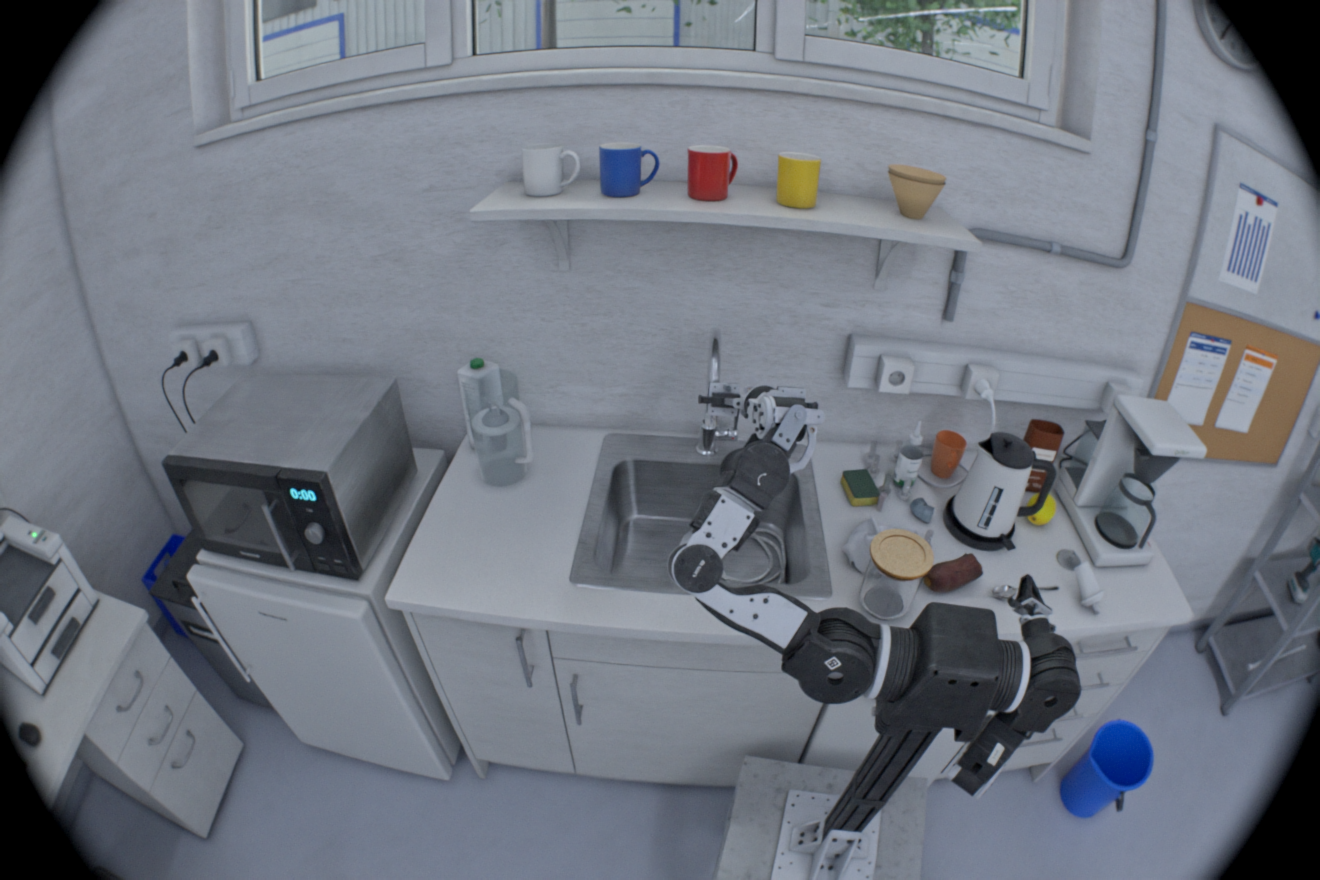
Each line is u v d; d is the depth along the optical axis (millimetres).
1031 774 1640
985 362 1370
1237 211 1045
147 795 1156
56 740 847
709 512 747
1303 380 1267
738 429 1611
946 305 1364
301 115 1172
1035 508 1265
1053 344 1381
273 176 1277
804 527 1352
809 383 1519
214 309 1504
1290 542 1696
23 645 886
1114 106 1007
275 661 1376
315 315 1504
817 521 1359
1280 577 1554
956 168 1175
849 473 1450
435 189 1301
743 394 1552
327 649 1290
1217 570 1804
